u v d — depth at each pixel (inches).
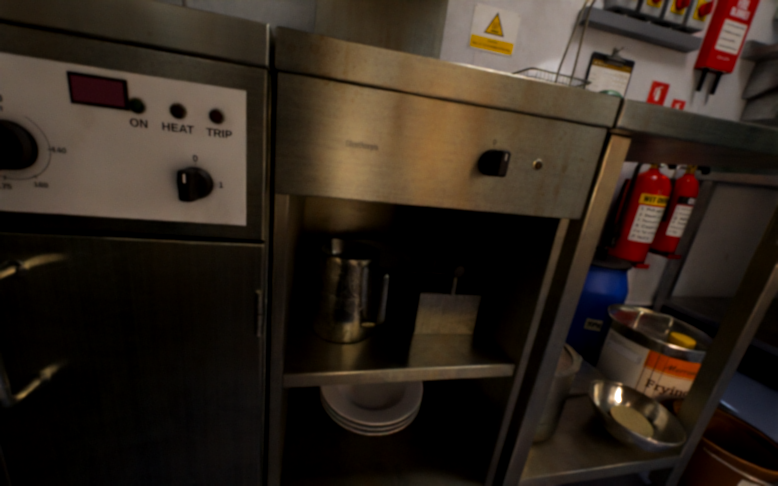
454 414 28.84
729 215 65.94
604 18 46.01
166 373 14.74
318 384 18.04
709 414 27.61
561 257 20.18
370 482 22.83
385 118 13.49
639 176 53.55
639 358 36.95
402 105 13.48
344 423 25.49
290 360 18.60
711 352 27.04
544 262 18.93
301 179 13.51
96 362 13.90
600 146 16.13
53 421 14.29
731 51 52.29
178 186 11.46
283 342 16.64
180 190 11.49
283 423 21.71
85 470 15.35
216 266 13.77
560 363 28.07
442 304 22.74
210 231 13.36
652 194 51.85
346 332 20.49
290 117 12.71
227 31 11.31
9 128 10.57
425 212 39.44
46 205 11.78
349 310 20.14
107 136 11.54
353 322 20.41
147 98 11.46
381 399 28.98
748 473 27.69
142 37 10.85
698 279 69.77
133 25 10.71
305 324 22.52
